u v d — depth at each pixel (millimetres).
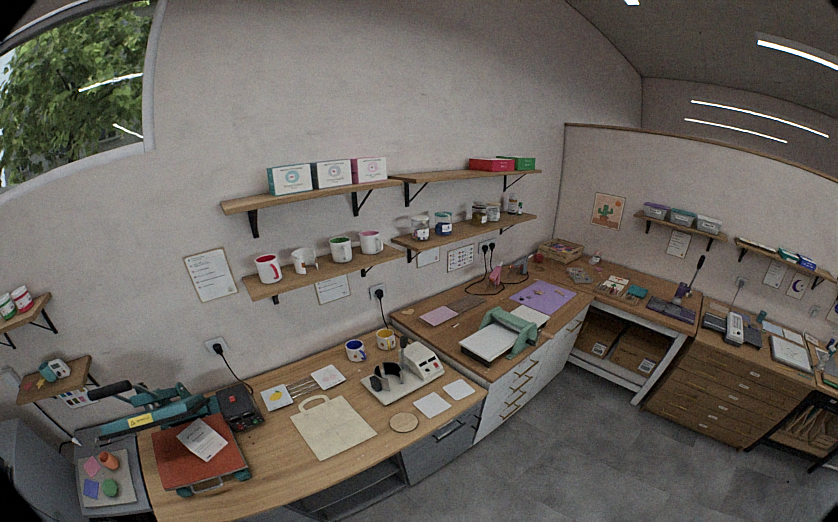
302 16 698
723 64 1669
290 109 869
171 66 519
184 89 594
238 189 870
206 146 736
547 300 1660
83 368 499
